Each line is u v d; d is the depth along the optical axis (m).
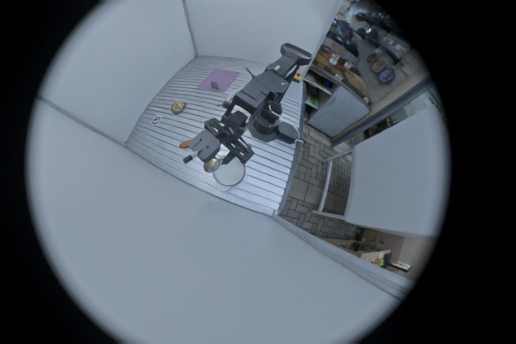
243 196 0.533
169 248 0.065
